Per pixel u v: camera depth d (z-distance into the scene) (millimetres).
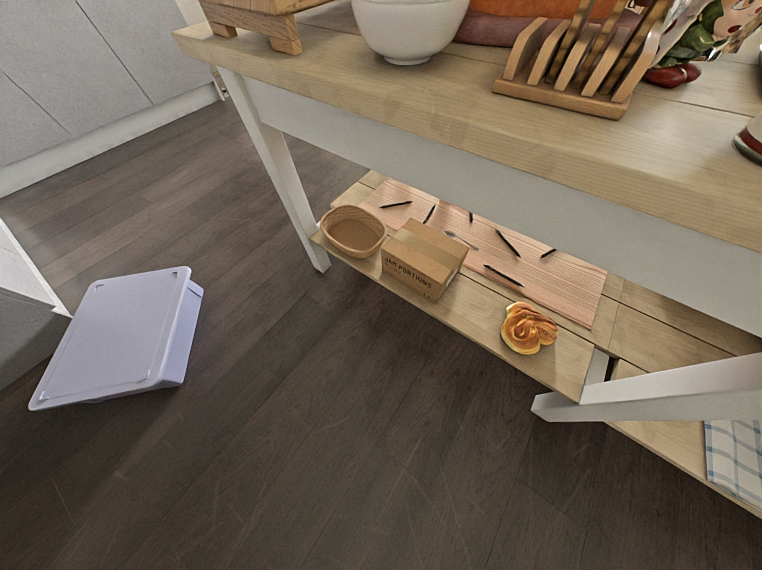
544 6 313
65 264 1148
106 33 1401
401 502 674
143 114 1718
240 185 1429
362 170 1477
